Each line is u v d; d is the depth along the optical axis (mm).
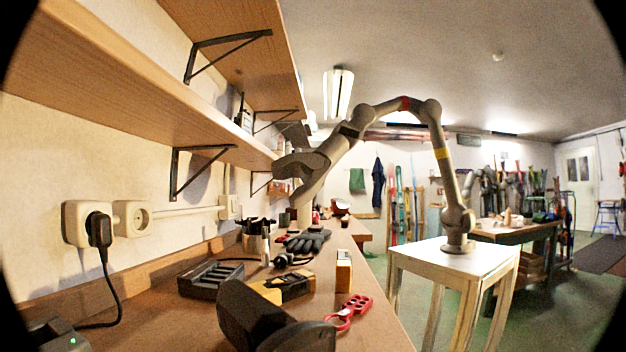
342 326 240
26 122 94
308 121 2620
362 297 323
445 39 1311
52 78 85
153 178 358
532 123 2651
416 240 3200
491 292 1186
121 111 193
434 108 542
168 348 161
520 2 691
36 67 62
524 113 2343
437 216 3076
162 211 358
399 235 3243
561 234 1388
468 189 2230
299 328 140
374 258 3189
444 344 1001
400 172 3496
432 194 3472
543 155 3368
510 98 2015
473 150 3491
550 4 564
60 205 151
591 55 700
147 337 166
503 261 390
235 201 688
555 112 1999
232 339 177
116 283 219
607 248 1195
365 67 1894
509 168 3411
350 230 1266
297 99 859
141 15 249
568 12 520
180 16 335
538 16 714
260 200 1106
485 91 2004
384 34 1384
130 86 145
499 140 3472
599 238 1622
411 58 1660
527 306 1069
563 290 1011
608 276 730
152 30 291
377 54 1663
